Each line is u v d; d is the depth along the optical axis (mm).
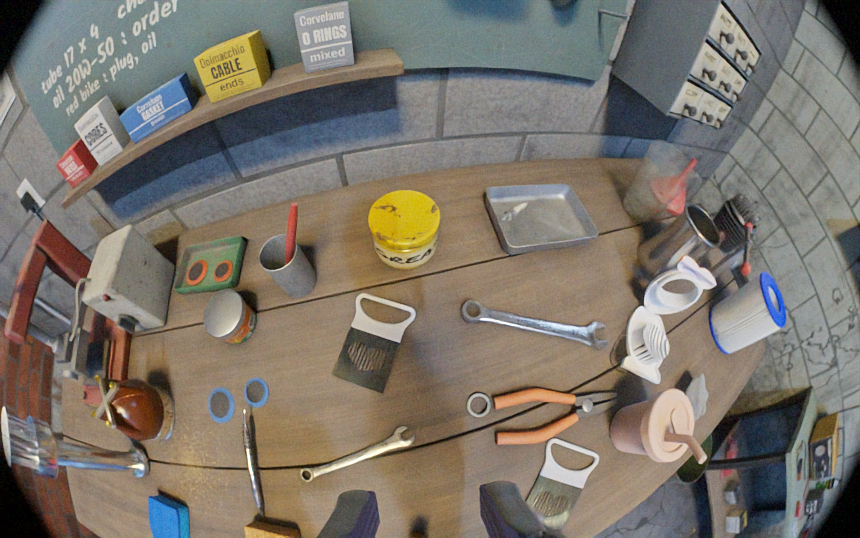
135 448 173
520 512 55
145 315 254
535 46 306
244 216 409
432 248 358
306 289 332
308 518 198
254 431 243
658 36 235
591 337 318
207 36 172
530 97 406
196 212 392
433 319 333
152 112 175
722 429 783
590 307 349
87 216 247
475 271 372
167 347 277
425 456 249
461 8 245
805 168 311
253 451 230
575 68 344
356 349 309
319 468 228
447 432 264
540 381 296
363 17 231
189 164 313
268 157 371
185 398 246
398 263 353
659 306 335
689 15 162
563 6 248
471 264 381
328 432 255
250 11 174
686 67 219
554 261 387
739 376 273
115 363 227
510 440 247
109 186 246
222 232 390
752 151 568
